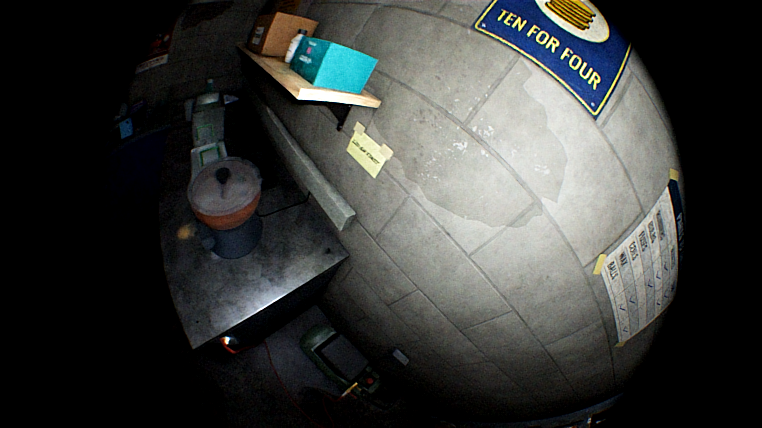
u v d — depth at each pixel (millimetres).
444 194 390
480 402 566
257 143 774
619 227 159
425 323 570
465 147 329
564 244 256
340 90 307
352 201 572
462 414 730
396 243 521
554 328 293
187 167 455
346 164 535
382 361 948
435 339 571
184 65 378
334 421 653
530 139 248
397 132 403
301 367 855
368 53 358
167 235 294
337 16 345
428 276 493
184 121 532
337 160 553
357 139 476
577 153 196
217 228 322
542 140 234
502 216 328
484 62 236
